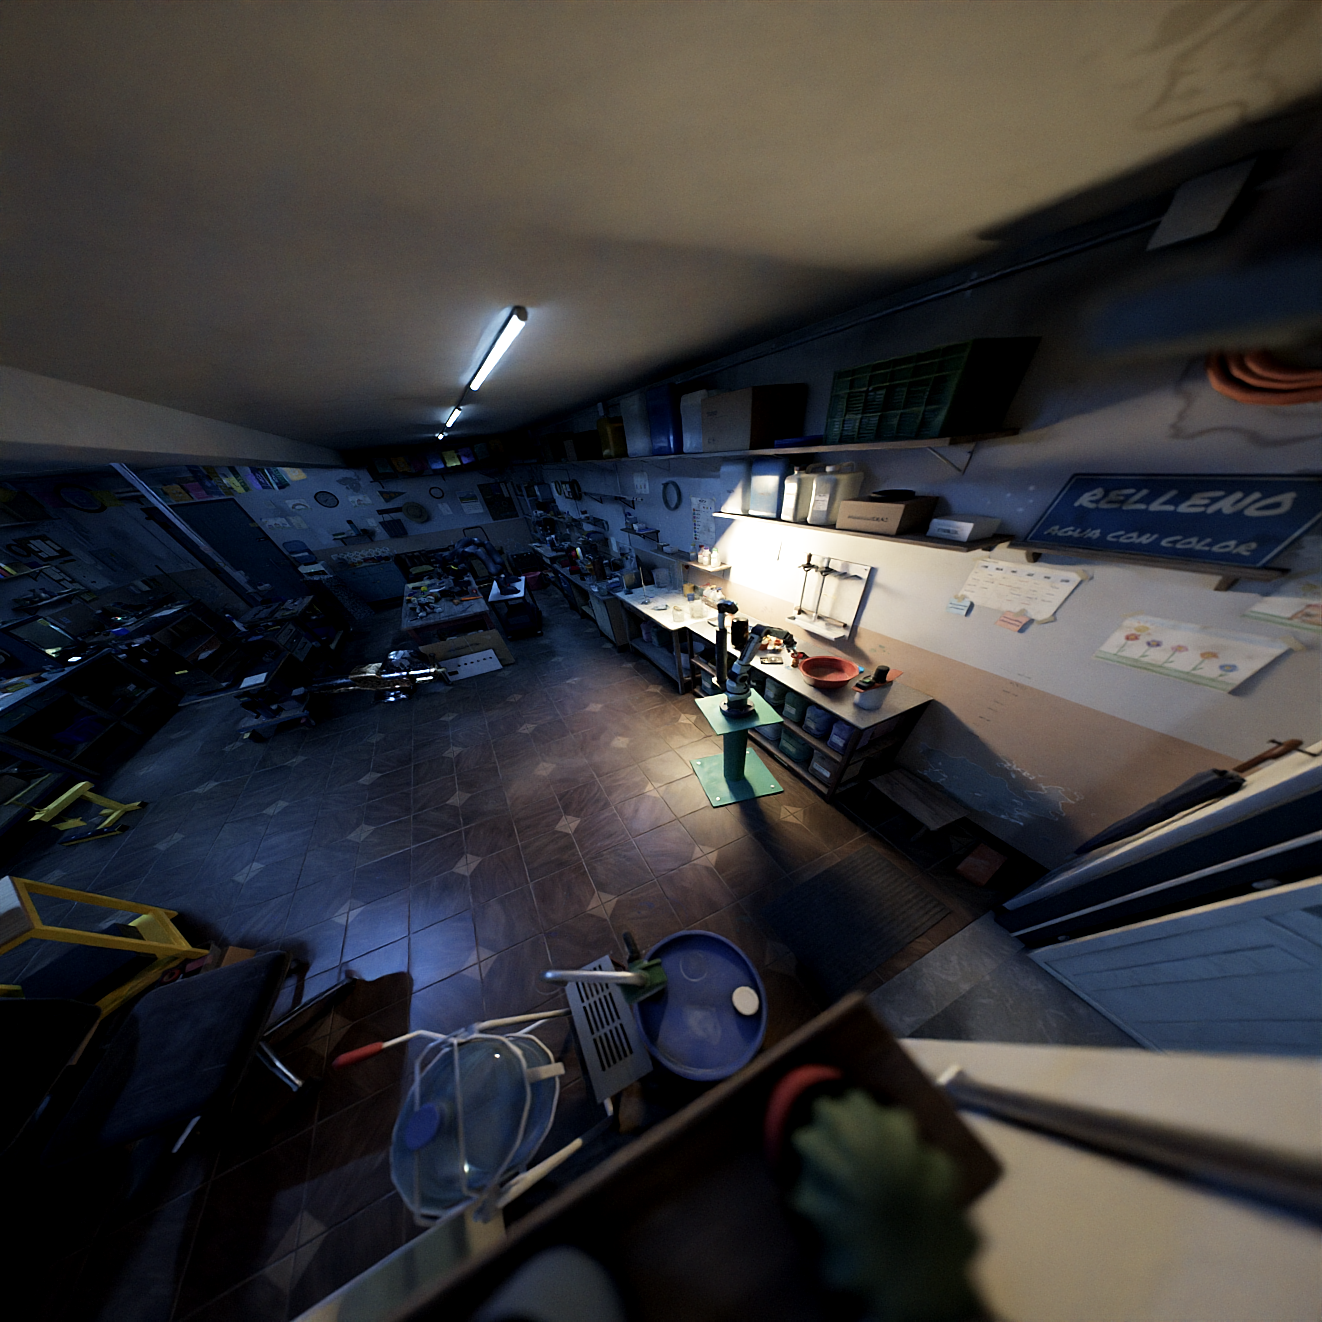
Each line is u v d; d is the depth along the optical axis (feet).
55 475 13.626
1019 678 4.671
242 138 1.398
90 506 13.955
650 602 10.504
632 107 1.450
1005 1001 4.553
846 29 1.251
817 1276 0.777
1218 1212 0.562
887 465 4.823
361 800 8.400
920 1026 4.439
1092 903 3.984
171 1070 3.723
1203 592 3.171
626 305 3.461
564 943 5.553
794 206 2.213
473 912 6.069
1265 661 3.061
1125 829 3.801
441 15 1.087
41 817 7.499
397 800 8.297
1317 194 0.436
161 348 3.257
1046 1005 4.489
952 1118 0.934
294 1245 3.568
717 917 5.656
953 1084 1.226
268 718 10.579
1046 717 4.618
